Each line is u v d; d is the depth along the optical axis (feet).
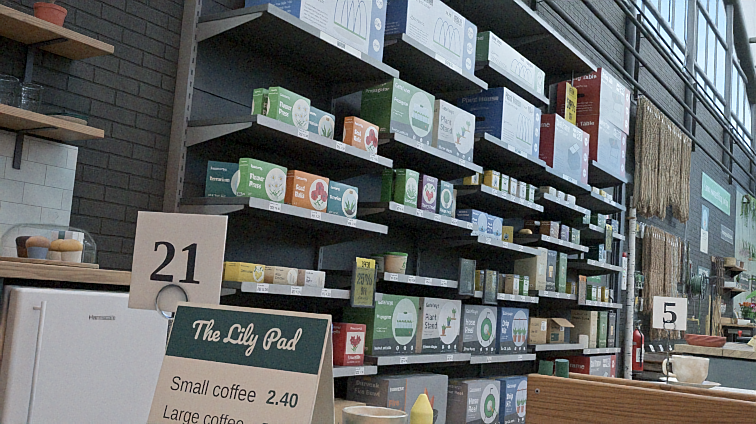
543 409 3.961
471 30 14.689
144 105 10.210
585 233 21.859
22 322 6.569
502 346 16.224
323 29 11.001
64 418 6.902
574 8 24.478
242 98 11.490
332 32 11.172
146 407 7.651
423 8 13.270
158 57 10.398
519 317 16.862
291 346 1.392
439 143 13.975
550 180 19.159
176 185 10.362
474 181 15.771
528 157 16.854
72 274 7.018
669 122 31.716
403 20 12.869
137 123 10.117
